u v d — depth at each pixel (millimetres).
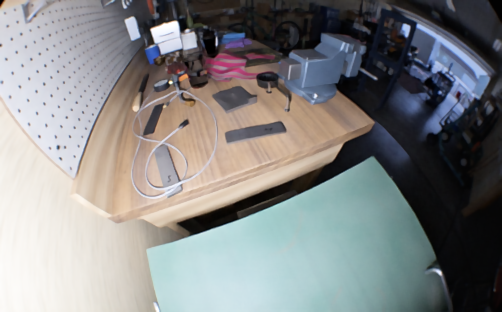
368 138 1560
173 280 199
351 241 220
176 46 805
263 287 194
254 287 194
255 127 355
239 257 223
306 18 3369
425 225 900
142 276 271
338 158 1418
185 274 206
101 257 185
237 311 173
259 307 176
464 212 765
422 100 2258
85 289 114
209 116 396
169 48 796
